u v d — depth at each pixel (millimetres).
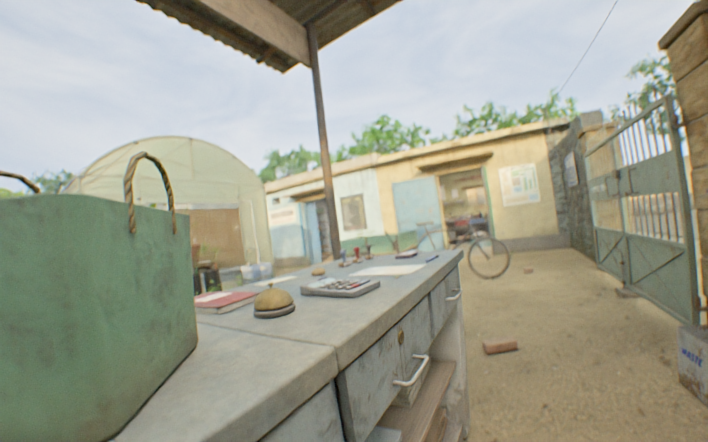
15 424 156
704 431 857
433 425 1003
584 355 1552
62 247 167
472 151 6249
